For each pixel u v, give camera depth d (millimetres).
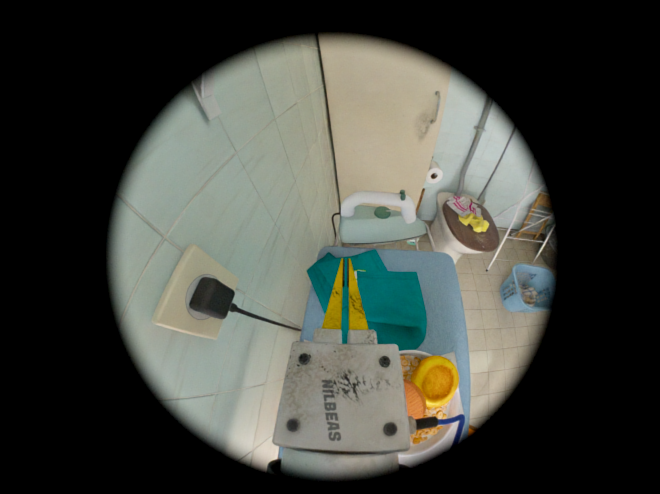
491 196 1152
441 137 896
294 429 57
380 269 392
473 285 1148
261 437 265
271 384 328
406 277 373
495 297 1064
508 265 1177
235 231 223
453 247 1035
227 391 199
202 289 142
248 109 206
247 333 256
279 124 300
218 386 183
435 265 381
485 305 1051
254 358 272
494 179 1020
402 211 388
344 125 697
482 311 1033
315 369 80
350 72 497
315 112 504
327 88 563
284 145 334
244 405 230
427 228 466
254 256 271
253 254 268
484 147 854
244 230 242
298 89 352
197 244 163
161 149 105
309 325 345
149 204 106
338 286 150
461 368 258
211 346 181
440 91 485
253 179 251
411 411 170
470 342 943
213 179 174
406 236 436
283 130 320
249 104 204
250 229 256
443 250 1210
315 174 572
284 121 317
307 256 547
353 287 149
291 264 424
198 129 138
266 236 304
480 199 1209
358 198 373
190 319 139
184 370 137
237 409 212
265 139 264
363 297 351
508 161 862
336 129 718
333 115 663
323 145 643
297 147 400
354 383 74
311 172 526
